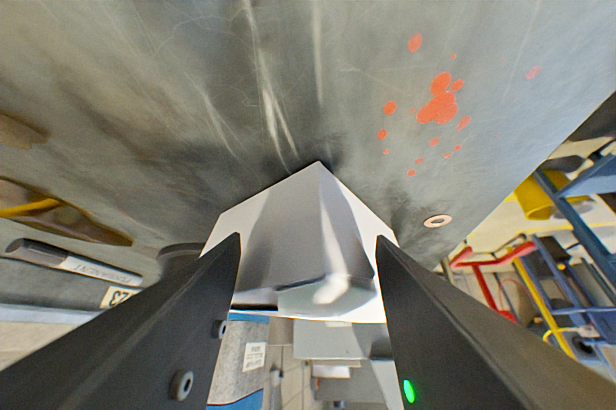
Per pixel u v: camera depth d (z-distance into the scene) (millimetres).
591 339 1990
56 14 62
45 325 441
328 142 103
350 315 130
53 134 98
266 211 116
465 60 73
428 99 85
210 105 86
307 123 94
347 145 105
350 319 146
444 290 60
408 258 77
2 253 227
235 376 166
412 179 128
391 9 62
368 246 117
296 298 86
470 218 170
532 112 90
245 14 62
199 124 94
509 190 138
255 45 69
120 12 62
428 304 59
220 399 155
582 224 1132
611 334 1875
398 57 72
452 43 69
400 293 74
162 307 51
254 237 108
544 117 93
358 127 96
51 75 76
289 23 64
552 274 2492
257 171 120
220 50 70
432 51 71
